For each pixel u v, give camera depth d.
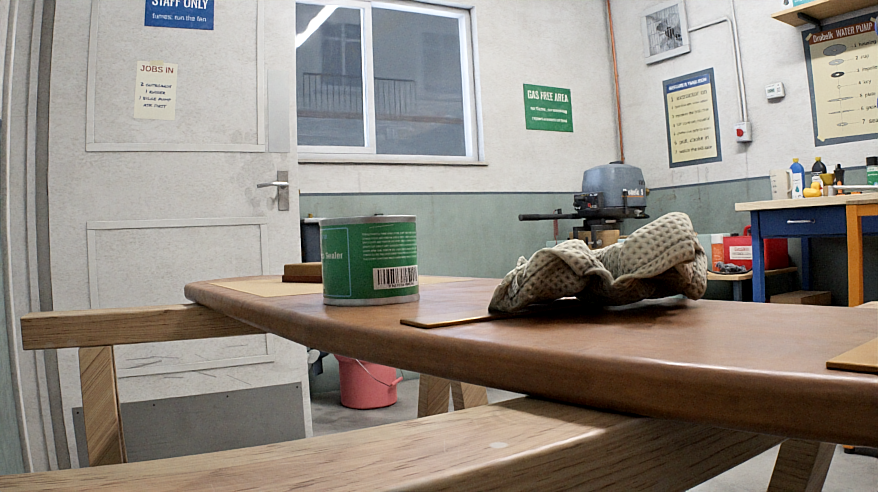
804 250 3.002
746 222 3.443
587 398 0.269
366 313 0.470
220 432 2.167
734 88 3.460
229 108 2.228
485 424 0.261
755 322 0.315
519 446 0.229
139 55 2.055
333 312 0.485
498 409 0.283
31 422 1.863
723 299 3.386
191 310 0.828
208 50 2.188
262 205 2.287
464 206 3.746
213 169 2.194
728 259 3.232
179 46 2.131
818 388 0.191
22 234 1.879
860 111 2.757
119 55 2.017
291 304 0.562
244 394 2.222
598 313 0.402
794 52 3.074
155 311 0.806
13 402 1.048
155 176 2.084
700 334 0.295
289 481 0.201
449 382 1.087
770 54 3.215
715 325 0.318
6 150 1.070
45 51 1.918
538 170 4.018
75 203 1.936
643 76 4.106
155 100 2.085
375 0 3.583
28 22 1.886
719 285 3.369
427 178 3.634
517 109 3.955
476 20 3.831
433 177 3.653
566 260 0.378
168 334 0.813
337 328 0.428
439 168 3.673
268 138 2.303
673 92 3.877
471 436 0.245
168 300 2.095
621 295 0.392
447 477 0.205
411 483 0.199
